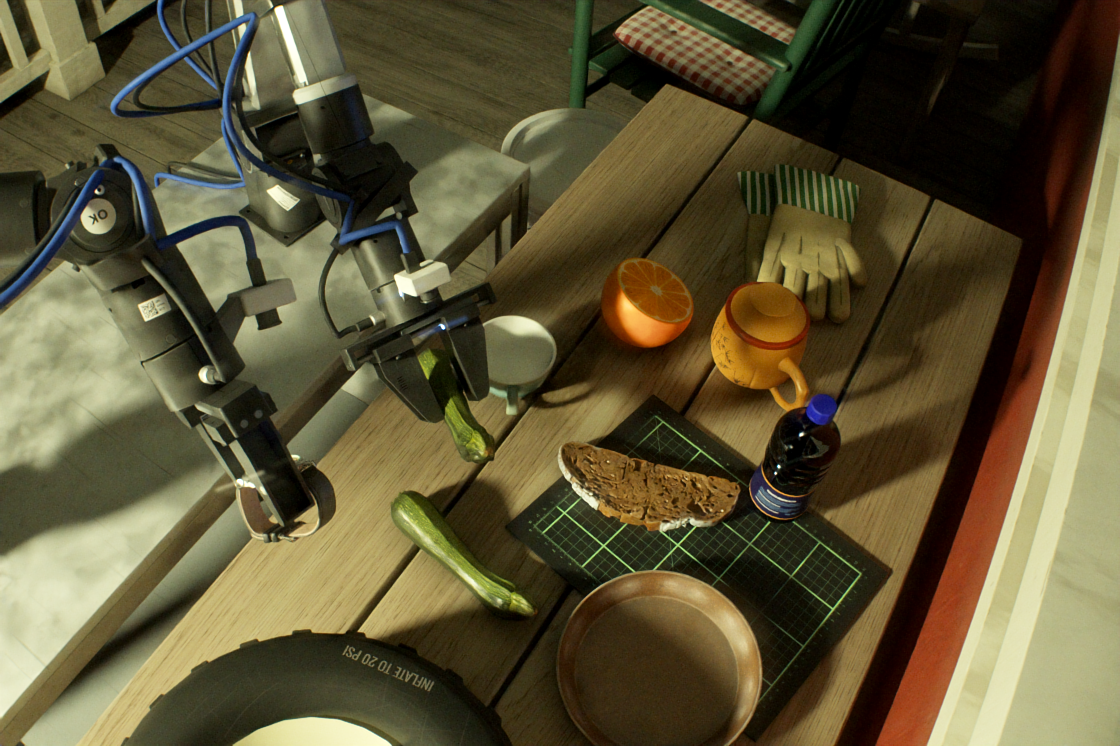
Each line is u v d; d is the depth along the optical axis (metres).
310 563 0.833
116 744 0.716
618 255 1.093
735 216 1.148
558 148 1.808
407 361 0.813
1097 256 0.847
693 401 0.972
